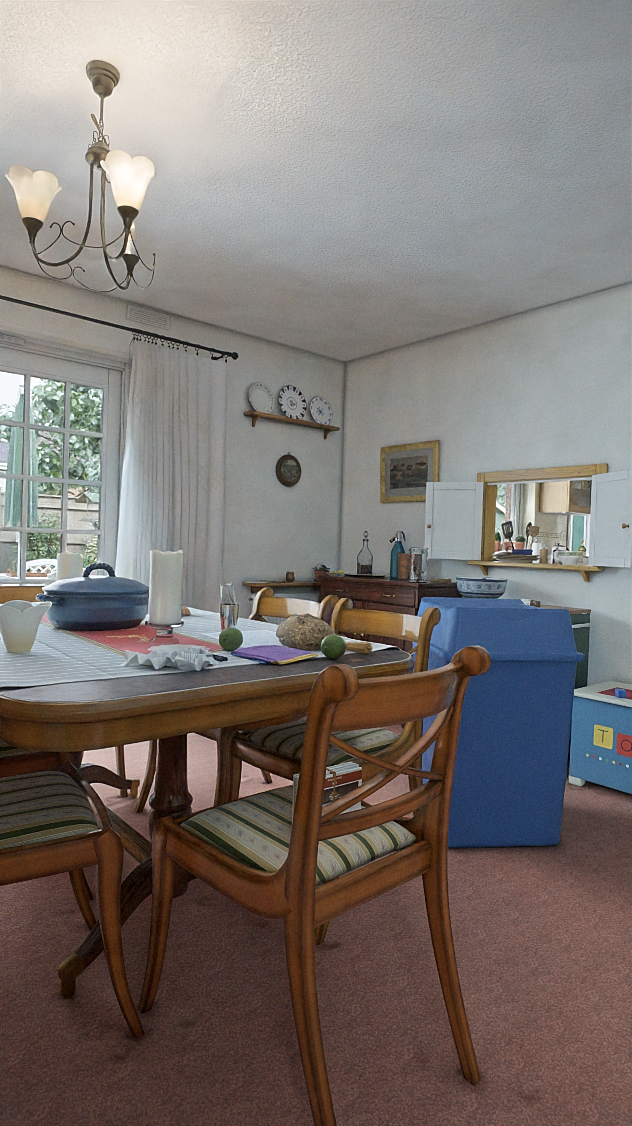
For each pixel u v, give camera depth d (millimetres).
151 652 1550
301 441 4531
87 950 1509
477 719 2263
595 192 2406
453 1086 1265
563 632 2287
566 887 2045
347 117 2033
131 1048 1335
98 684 1268
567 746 2307
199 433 3919
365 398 4612
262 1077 1273
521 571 3651
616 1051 1366
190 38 1727
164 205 2608
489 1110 1211
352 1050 1350
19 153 2274
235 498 4196
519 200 2483
